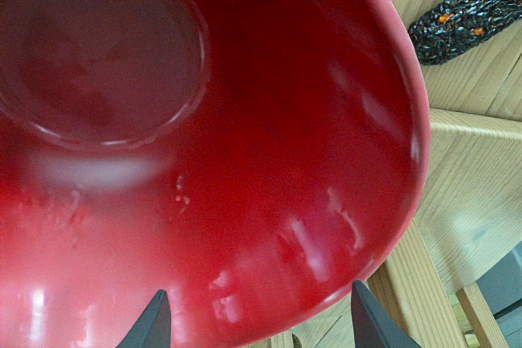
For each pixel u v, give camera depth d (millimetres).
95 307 246
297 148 203
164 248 264
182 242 262
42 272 241
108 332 240
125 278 258
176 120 266
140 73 235
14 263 232
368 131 139
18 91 227
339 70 136
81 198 269
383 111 119
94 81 232
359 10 81
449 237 431
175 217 268
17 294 226
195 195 266
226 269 244
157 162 278
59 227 257
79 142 267
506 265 1612
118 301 251
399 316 187
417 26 230
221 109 249
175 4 204
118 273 259
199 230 260
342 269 182
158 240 267
